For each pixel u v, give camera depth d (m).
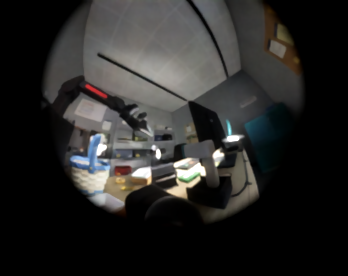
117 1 0.381
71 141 0.538
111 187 0.115
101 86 1.526
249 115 1.239
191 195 0.100
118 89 1.759
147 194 0.072
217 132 0.385
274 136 0.508
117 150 0.955
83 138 0.765
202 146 0.169
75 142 0.596
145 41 0.995
